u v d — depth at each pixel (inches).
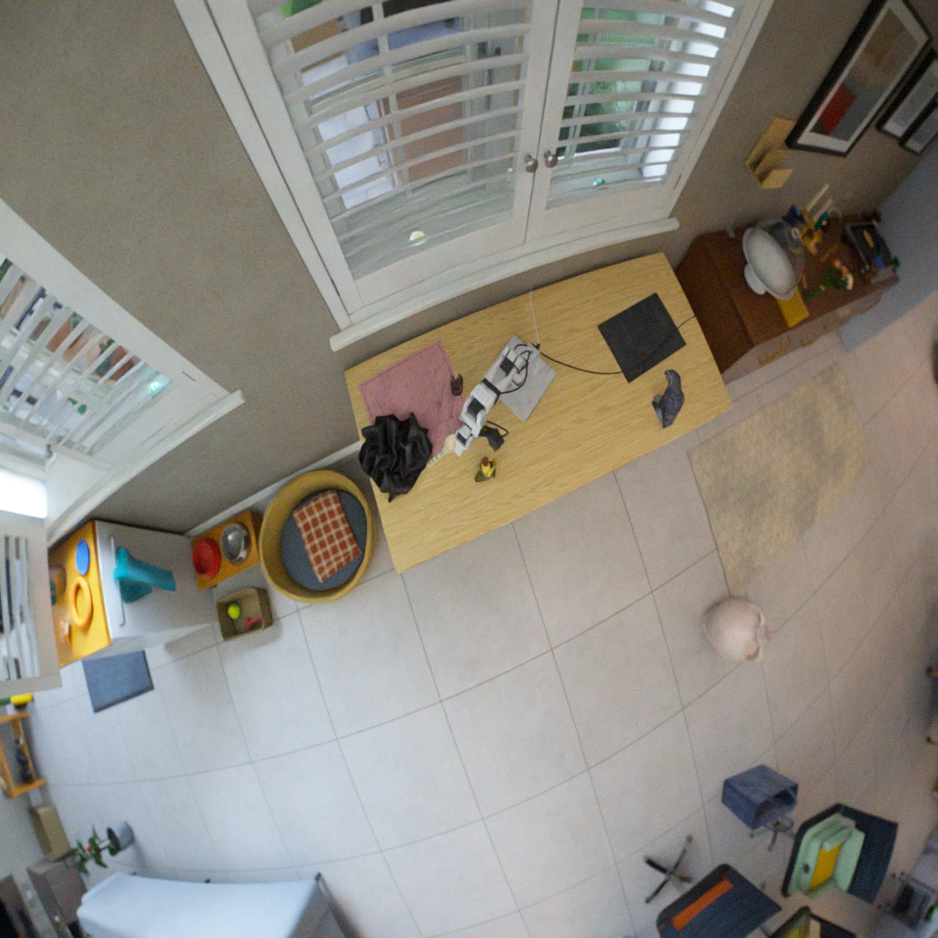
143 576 48.45
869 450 75.85
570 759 66.61
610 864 62.22
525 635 70.64
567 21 18.13
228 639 65.56
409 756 67.02
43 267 13.78
